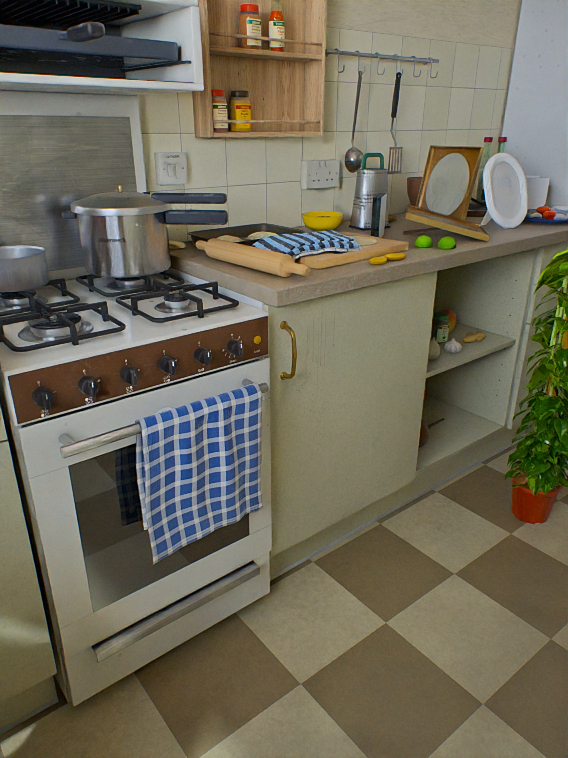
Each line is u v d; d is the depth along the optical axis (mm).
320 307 1403
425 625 1567
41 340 1100
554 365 1740
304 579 1722
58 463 1075
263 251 1377
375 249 1543
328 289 1345
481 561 1795
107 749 1263
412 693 1383
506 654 1485
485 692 1387
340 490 1687
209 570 1414
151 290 1443
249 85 1728
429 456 2038
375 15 1945
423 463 1996
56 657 1300
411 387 1745
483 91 2392
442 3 2111
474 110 2395
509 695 1381
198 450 1183
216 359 1230
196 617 1453
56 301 1351
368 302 1505
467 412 2349
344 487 1695
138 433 1093
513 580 1722
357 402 1607
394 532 1920
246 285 1333
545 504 1918
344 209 2123
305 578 1726
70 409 1061
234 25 1643
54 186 1439
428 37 2121
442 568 1766
